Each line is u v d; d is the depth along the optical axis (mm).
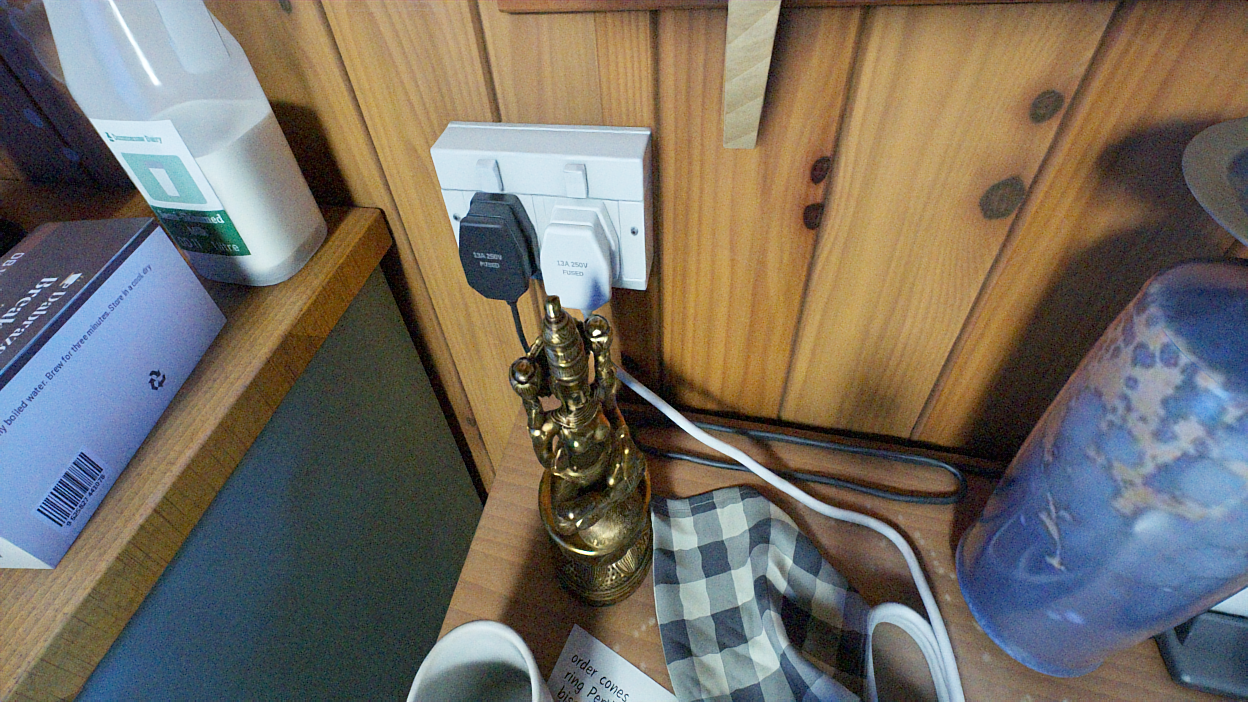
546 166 316
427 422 527
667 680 337
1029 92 262
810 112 293
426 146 370
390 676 499
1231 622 298
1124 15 236
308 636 388
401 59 333
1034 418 390
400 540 497
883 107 282
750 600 359
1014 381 374
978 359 369
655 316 420
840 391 421
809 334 392
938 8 249
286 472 355
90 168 474
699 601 362
